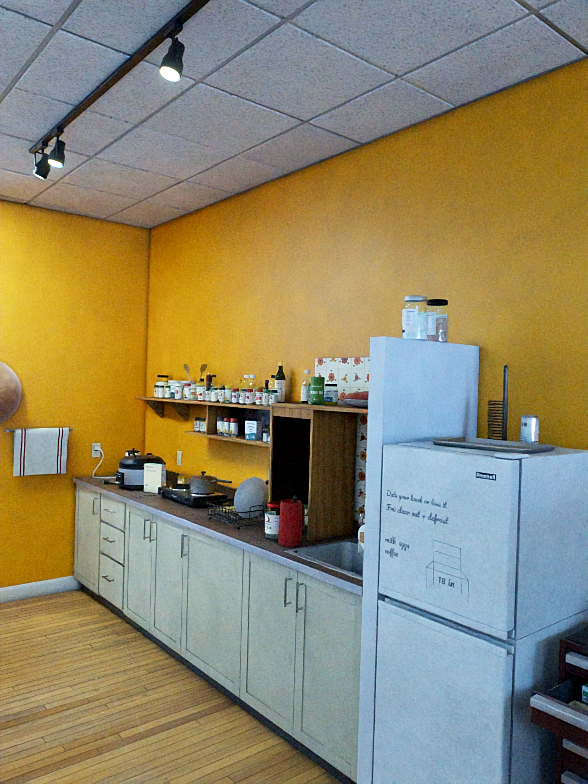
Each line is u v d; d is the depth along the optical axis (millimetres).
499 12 2140
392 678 2288
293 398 3784
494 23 2205
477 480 2017
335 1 2103
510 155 2660
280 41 2359
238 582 3166
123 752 2833
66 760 2762
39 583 4824
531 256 2579
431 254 2982
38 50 2486
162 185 4137
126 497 4184
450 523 2097
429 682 2157
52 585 4886
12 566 4700
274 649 2935
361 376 3319
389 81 2658
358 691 2495
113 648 3925
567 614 2177
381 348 2391
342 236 3465
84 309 4988
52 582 4885
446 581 2107
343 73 2589
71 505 4970
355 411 2905
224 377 4386
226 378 4366
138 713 3168
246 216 4198
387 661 2308
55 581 4900
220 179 3982
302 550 2971
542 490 2044
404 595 2250
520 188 2622
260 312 4060
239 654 3151
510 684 1956
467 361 2714
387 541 2315
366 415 3287
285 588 2810
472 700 2021
